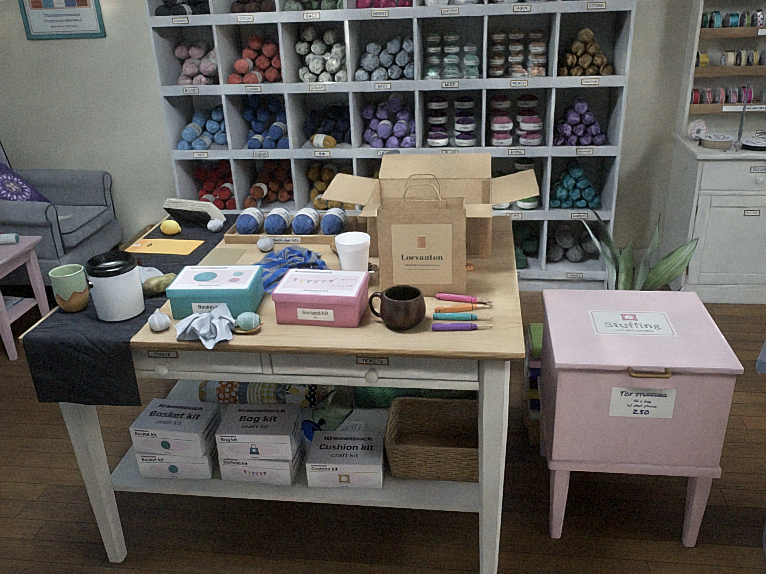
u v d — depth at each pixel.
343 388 2.438
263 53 3.504
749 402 2.669
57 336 1.710
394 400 2.134
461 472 1.956
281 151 3.469
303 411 2.322
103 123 3.915
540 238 3.647
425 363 1.640
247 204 3.648
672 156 3.587
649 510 2.177
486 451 1.718
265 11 3.391
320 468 1.951
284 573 2.012
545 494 2.261
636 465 1.920
